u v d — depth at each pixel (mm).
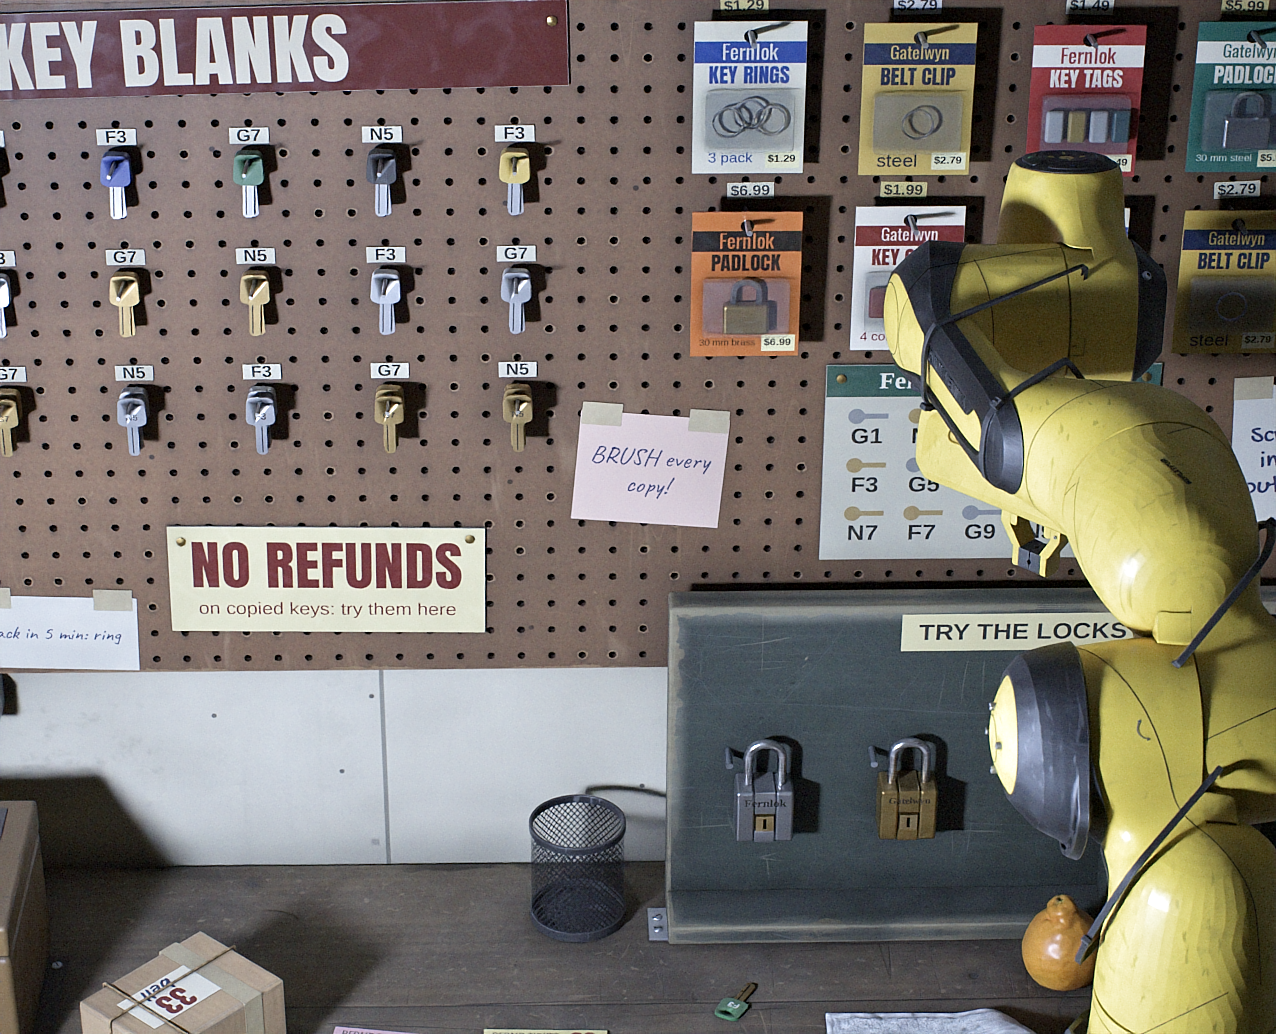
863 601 2615
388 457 2588
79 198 2467
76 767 2752
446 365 2549
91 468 2585
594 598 2660
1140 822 1774
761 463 2601
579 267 2514
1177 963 1747
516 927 2725
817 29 2418
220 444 2578
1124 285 2075
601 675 2721
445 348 2541
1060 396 1925
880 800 2666
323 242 2497
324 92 2430
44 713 2723
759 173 2474
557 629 2674
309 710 2730
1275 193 2495
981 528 2634
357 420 2571
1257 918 1741
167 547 2623
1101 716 1774
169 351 2535
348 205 2477
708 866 2731
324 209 2478
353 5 2393
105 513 2606
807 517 2627
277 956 2686
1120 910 1771
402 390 2543
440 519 2618
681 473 2603
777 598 2619
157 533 2617
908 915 2713
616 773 2771
